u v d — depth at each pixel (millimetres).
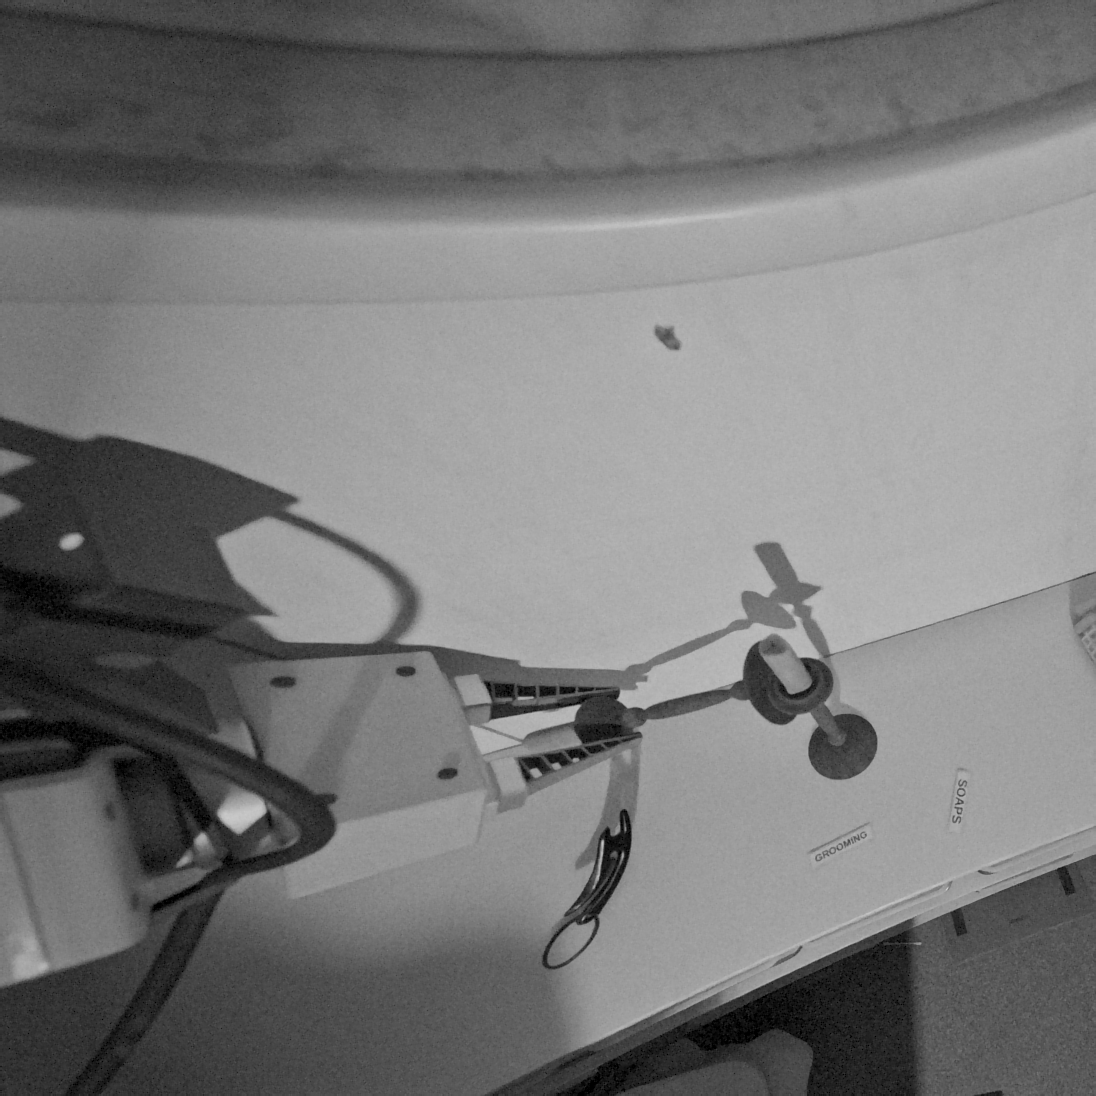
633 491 304
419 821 315
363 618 331
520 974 410
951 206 242
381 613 331
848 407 299
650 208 218
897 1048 1042
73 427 240
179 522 239
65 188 202
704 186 224
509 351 241
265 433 250
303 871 304
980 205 246
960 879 711
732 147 236
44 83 221
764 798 455
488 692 385
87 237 203
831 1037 1050
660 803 455
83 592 212
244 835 295
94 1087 281
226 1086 397
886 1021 1057
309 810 232
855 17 261
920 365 293
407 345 234
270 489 267
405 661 347
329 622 329
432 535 299
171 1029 410
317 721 314
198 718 267
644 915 422
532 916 424
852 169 231
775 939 413
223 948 426
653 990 403
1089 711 486
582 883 432
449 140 227
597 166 228
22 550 220
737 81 251
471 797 320
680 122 240
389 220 208
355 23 237
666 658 437
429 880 437
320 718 315
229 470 258
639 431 278
